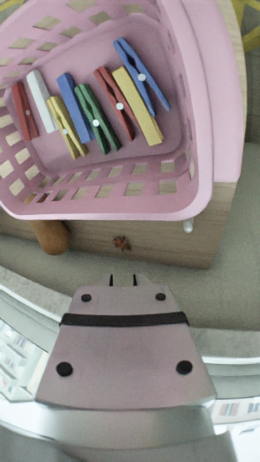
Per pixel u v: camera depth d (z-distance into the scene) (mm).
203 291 238
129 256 303
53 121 138
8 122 167
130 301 86
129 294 93
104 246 305
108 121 136
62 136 163
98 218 125
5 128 146
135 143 147
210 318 205
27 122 145
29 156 203
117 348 55
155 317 71
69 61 99
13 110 145
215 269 259
